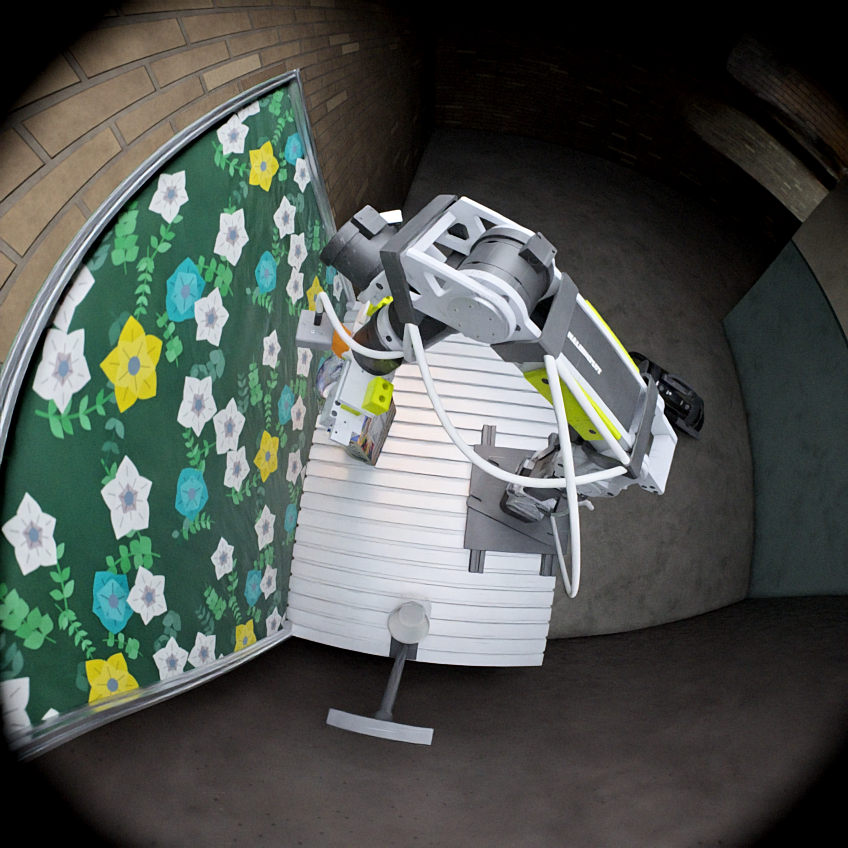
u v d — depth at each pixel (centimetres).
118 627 17.7
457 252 26.0
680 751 22.9
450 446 78.9
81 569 14.6
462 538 72.3
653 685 60.6
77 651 10.0
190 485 35.5
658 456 28.2
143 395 25.8
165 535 29.9
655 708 45.9
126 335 21.5
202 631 34.4
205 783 14.2
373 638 64.9
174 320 28.8
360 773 31.5
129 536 23.3
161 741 17.5
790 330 108.8
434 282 20.1
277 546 62.8
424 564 71.6
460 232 24.1
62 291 10.9
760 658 42.0
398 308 22.7
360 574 69.7
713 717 28.4
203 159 22.0
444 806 23.6
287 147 38.1
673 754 23.1
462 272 18.9
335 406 32.4
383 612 67.0
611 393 23.6
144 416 26.3
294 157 41.7
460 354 86.5
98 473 19.3
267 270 46.8
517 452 74.5
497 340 21.0
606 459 25.1
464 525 73.1
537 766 34.4
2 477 6.5
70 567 13.1
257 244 41.7
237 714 38.8
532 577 69.2
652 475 26.0
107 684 11.8
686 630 107.3
